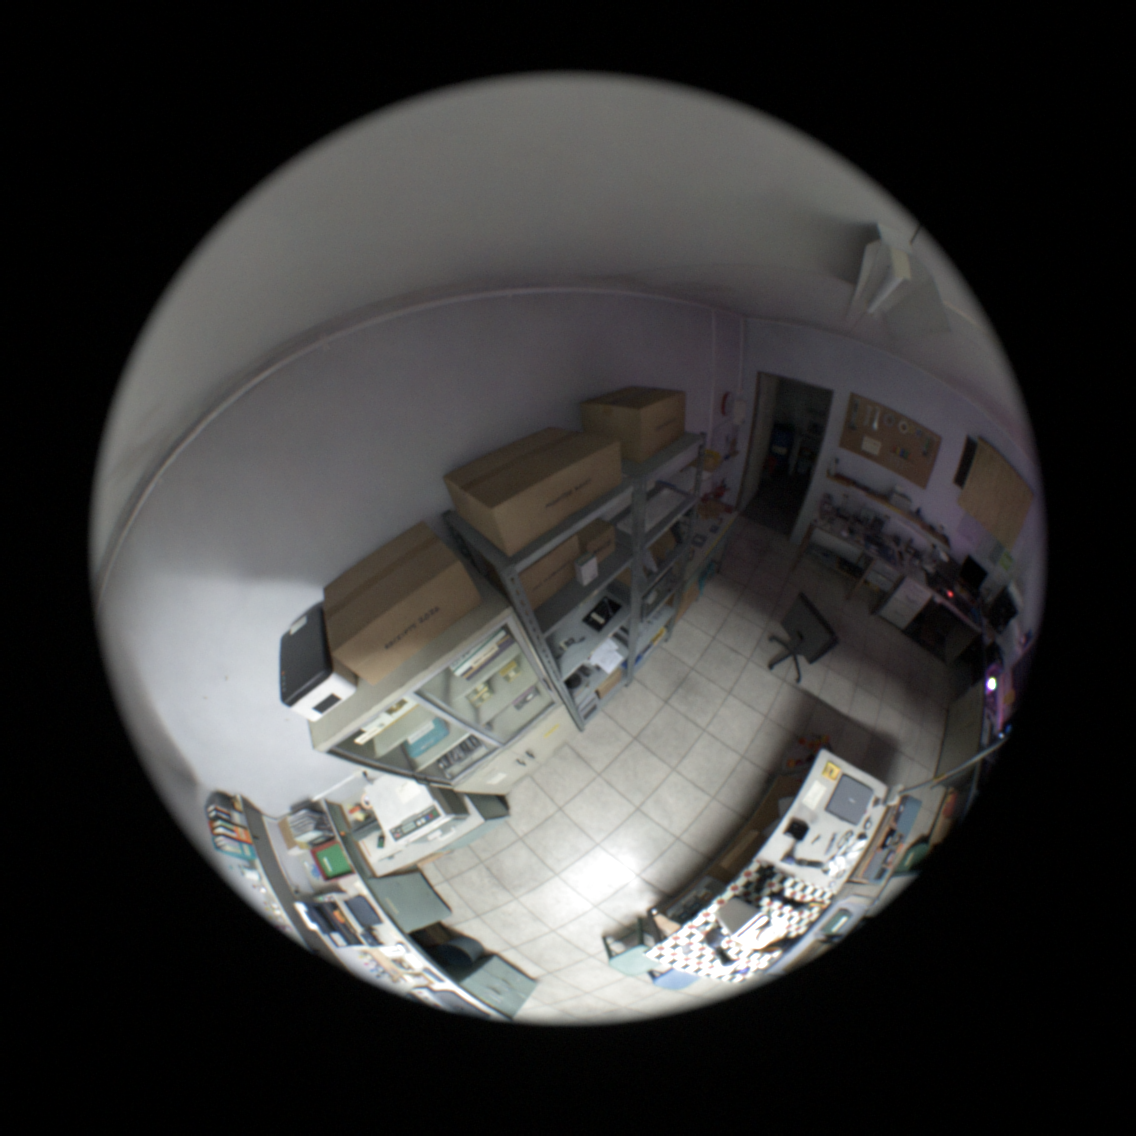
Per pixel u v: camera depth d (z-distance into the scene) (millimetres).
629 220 316
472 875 1055
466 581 731
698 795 1398
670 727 1857
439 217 205
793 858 446
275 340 313
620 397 1068
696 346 1604
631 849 1185
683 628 2512
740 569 2904
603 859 1153
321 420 560
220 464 358
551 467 757
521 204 227
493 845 1281
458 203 181
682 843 1139
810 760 1237
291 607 668
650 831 1269
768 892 366
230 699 473
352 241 162
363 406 632
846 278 264
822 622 1365
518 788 1649
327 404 553
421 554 734
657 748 1752
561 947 508
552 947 508
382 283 384
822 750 887
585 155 102
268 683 628
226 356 183
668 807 1384
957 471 786
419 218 186
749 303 1276
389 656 630
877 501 1740
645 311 1162
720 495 2955
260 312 165
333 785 968
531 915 783
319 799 892
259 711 593
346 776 1032
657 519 1300
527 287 757
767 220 182
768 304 1145
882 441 1530
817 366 1739
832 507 2353
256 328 199
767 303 1118
